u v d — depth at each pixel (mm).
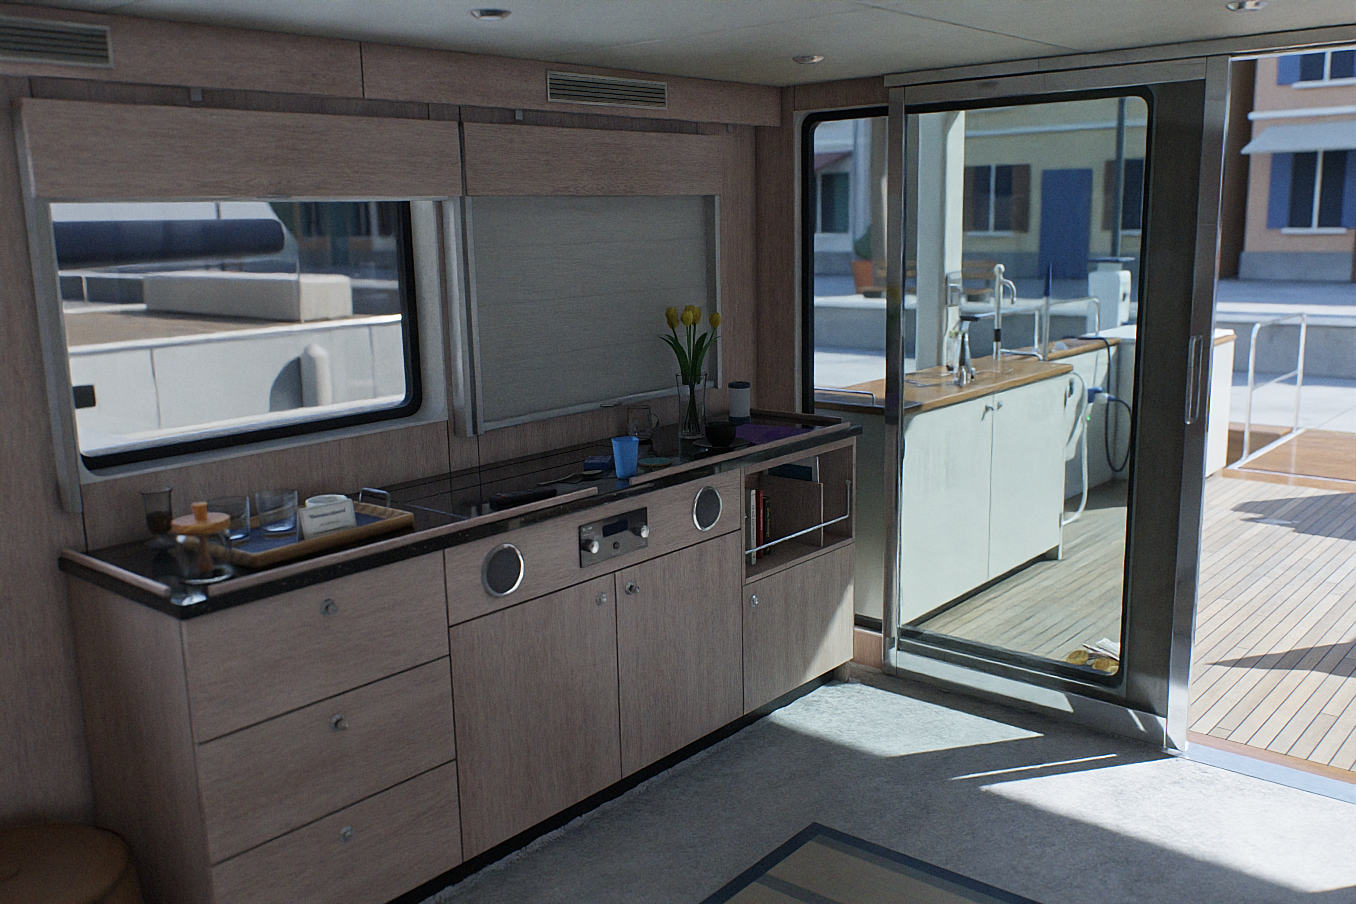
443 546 2545
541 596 2809
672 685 3210
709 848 2926
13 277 2330
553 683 2867
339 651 2398
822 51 3076
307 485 2873
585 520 2888
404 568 2496
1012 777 3256
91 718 2497
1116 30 2822
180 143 2484
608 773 3054
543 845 2955
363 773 2475
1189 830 2960
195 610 2136
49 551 2438
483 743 2718
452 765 2656
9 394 2348
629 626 3052
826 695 3837
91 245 5899
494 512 2740
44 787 2483
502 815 2788
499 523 2657
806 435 3536
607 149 3416
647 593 3091
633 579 3044
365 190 2830
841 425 3673
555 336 3406
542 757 2867
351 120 2781
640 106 3425
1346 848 2862
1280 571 5018
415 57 2840
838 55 3161
